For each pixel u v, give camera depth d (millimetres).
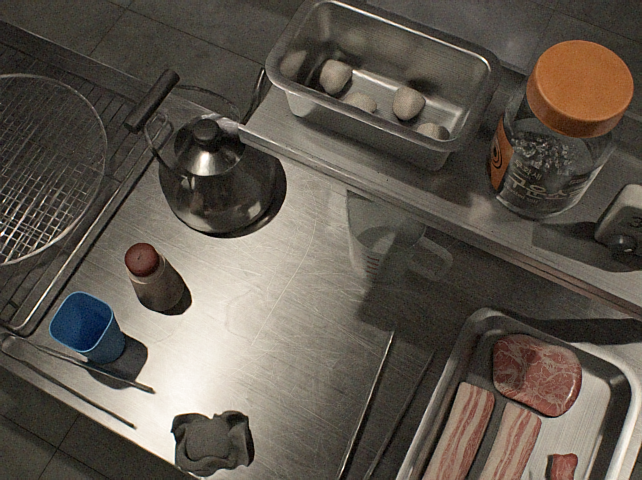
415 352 881
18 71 1061
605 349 879
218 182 875
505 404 853
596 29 2161
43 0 2231
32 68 1063
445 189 586
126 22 2190
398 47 592
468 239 571
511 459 814
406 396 859
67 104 1007
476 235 559
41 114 1029
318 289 915
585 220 573
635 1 2205
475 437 825
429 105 619
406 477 805
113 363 879
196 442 808
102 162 995
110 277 925
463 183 588
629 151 599
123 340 873
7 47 1050
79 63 1065
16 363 880
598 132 471
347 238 944
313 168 597
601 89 467
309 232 948
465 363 866
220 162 865
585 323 893
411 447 818
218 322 899
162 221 957
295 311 904
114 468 1654
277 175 983
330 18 600
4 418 1703
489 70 556
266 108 620
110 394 863
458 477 807
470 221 574
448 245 938
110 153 1001
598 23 2170
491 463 813
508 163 530
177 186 891
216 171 864
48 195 937
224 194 883
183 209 902
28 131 1017
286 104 621
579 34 2153
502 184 555
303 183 978
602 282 552
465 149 601
